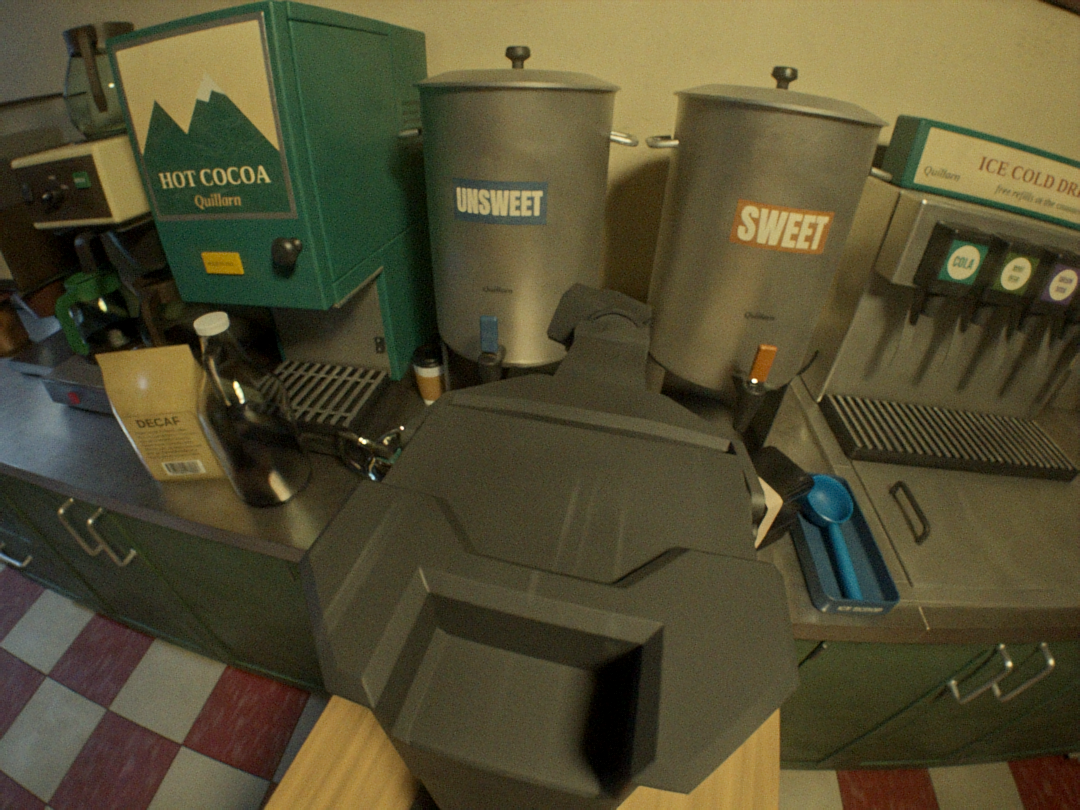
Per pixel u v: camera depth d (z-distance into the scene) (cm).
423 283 88.3
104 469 68.2
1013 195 57.3
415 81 70.7
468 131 47.6
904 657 58.1
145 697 111.8
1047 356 70.0
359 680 6.7
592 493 10.7
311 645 88.1
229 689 117.9
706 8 65.5
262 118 43.1
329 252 54.8
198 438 62.7
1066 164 52.2
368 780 37.6
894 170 62.7
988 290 56.6
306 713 115.1
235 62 39.9
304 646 89.4
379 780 37.6
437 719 7.8
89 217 55.0
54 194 51.8
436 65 77.6
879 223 67.2
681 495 10.7
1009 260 53.3
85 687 110.4
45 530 89.1
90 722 102.6
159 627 109.7
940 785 93.9
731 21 65.9
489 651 8.9
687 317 58.9
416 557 8.6
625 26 69.4
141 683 114.9
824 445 76.2
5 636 117.3
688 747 5.9
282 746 107.1
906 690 64.5
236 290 56.5
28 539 95.7
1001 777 91.6
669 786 5.7
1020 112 61.7
